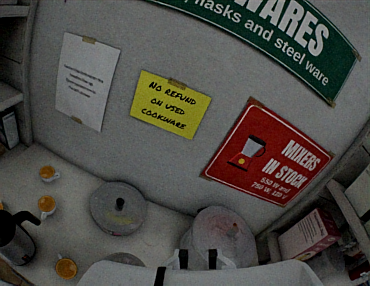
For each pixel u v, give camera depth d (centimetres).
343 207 36.7
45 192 47.6
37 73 44.4
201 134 48.7
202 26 34.2
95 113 49.3
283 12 28.4
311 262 50.0
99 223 44.6
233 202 61.8
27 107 51.1
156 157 55.2
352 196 36.3
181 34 35.8
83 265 36.1
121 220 48.6
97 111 48.8
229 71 38.8
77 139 56.5
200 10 31.8
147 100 45.1
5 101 38.1
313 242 43.8
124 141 53.7
